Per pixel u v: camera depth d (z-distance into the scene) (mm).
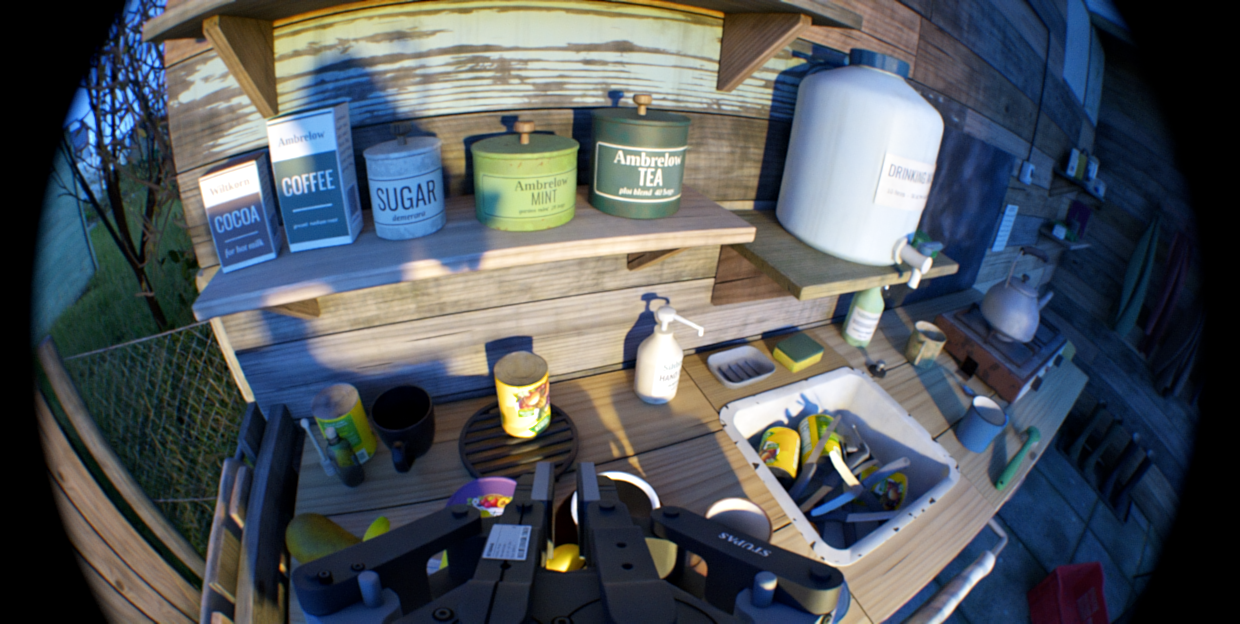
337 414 515
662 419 704
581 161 571
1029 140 995
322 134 331
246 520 396
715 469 623
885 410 760
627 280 710
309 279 338
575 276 670
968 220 1033
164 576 642
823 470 720
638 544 94
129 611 407
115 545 469
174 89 284
